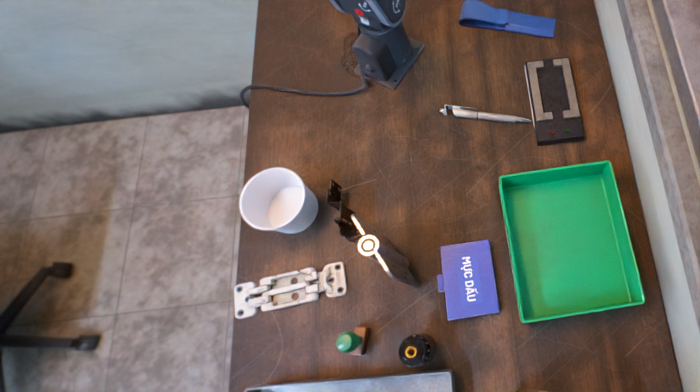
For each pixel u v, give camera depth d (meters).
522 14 0.674
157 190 1.499
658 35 0.492
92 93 1.420
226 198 1.488
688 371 0.491
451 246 0.551
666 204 0.501
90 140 1.562
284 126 0.623
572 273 0.550
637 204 0.581
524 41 0.665
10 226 1.463
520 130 0.617
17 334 1.351
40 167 1.532
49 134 1.571
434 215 0.579
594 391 0.510
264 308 0.530
